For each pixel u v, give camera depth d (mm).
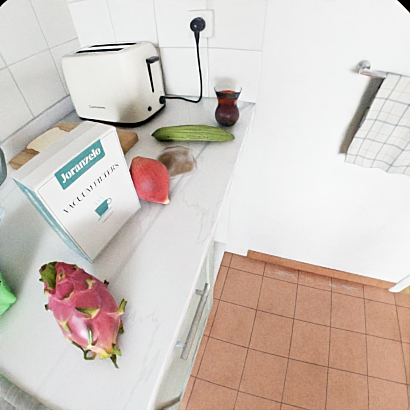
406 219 773
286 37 500
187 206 401
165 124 590
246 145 791
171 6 513
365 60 470
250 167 857
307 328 1055
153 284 311
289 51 523
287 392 877
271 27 493
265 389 894
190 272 321
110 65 463
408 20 382
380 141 546
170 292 303
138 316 282
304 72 549
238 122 582
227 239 1273
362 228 889
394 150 546
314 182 809
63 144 263
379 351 942
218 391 901
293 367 944
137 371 239
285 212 974
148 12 538
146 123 600
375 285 1149
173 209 397
